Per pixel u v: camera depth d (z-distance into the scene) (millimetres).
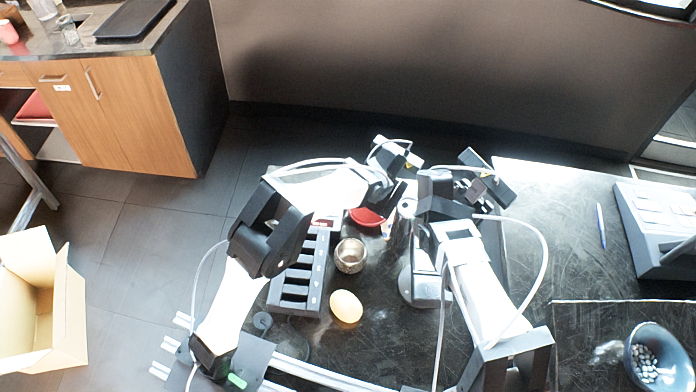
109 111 1563
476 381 395
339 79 2079
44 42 1337
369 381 803
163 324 1575
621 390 471
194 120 1796
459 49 1831
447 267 518
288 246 570
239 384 742
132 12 1435
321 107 2253
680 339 516
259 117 2332
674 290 778
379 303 913
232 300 606
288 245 568
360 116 2268
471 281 478
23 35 1381
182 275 1721
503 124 2192
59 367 1366
